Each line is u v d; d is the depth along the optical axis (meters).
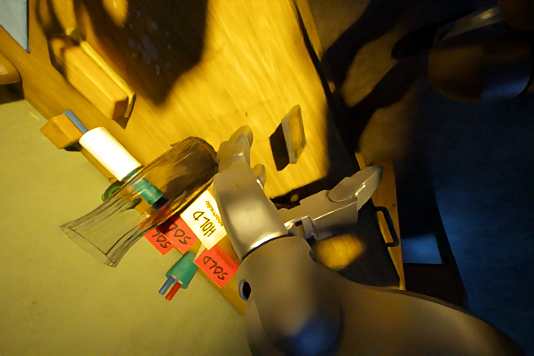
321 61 0.762
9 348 0.404
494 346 0.067
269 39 0.202
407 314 0.076
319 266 0.108
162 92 0.298
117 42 0.278
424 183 1.063
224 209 0.141
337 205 0.142
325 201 0.148
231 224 0.136
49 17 0.302
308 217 0.146
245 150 0.198
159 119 0.335
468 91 0.324
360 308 0.087
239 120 0.273
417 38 0.741
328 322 0.083
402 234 1.310
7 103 0.460
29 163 0.465
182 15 0.222
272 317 0.090
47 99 0.440
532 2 0.210
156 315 0.601
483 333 0.069
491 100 0.311
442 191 1.052
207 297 0.739
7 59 0.406
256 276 0.107
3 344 0.400
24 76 0.422
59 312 0.457
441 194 1.063
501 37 0.284
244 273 0.116
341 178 0.263
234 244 0.136
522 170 0.881
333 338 0.081
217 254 0.526
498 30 0.297
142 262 0.599
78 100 0.396
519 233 1.035
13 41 0.368
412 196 1.131
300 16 0.300
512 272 1.173
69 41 0.286
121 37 0.271
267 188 0.329
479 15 0.452
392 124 0.960
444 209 1.104
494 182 0.943
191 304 0.689
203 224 0.404
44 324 0.439
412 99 0.875
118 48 0.283
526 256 1.090
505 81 0.285
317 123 0.233
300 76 0.210
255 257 0.115
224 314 0.781
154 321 0.594
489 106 0.801
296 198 0.317
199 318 0.701
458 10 0.696
